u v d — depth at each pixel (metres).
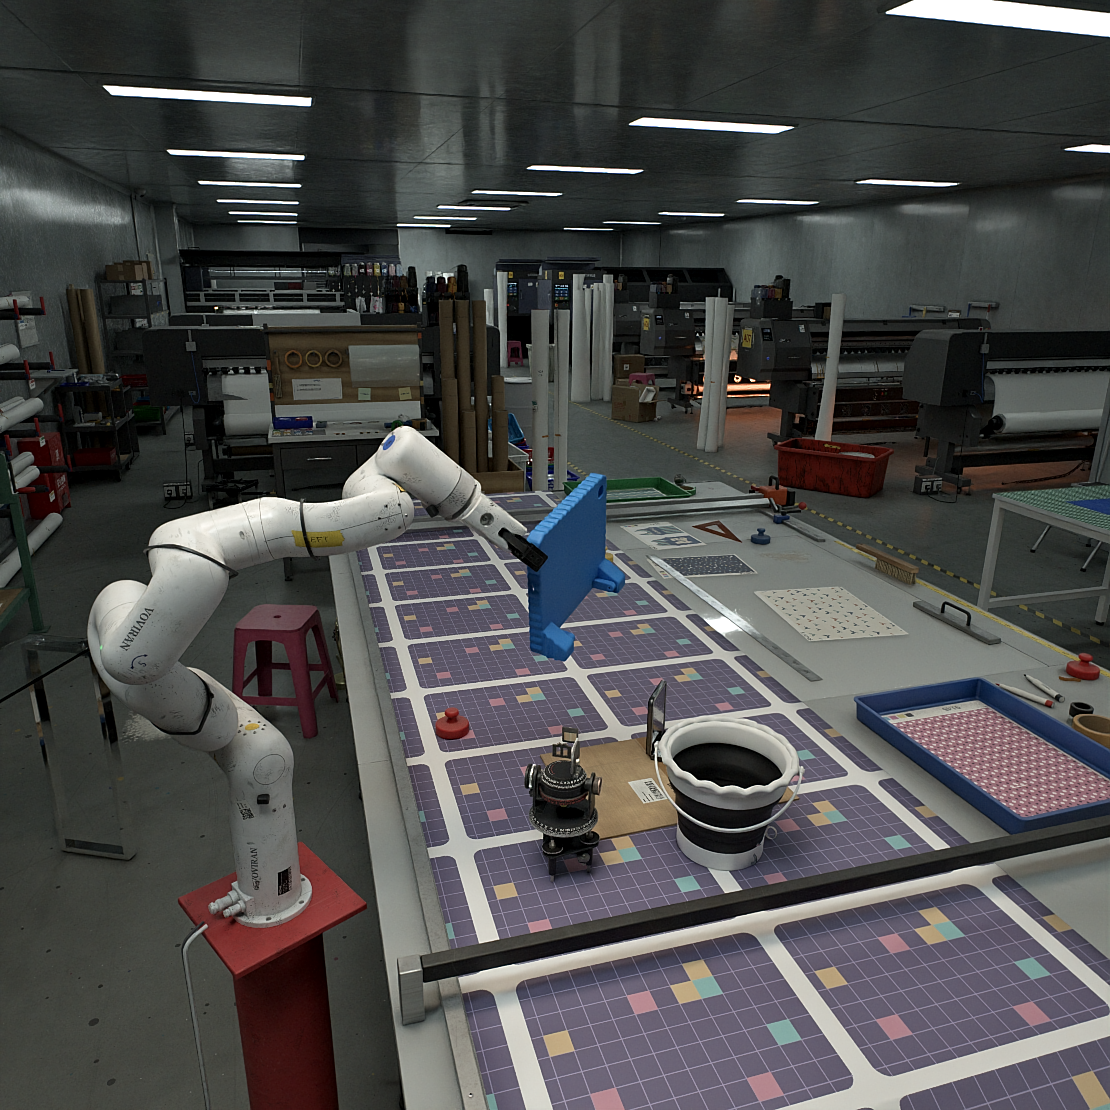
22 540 4.421
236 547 1.112
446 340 5.520
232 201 13.258
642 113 5.869
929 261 11.598
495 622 2.450
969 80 4.812
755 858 1.438
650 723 1.729
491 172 9.359
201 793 3.171
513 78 4.848
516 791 1.651
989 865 1.453
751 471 8.456
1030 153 7.613
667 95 5.274
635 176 9.632
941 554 5.970
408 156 8.126
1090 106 5.510
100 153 8.085
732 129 6.369
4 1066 2.078
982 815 1.589
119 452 7.757
